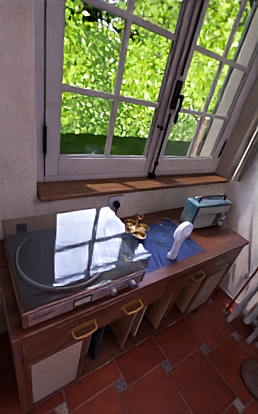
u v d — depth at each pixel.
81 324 0.764
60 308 0.649
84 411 1.093
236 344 1.583
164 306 1.250
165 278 0.922
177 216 1.381
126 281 0.778
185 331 1.580
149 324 1.380
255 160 1.541
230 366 1.441
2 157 0.744
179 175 1.458
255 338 1.659
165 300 1.235
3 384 1.112
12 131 0.718
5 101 0.664
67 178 1.036
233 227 1.749
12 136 0.726
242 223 1.683
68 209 1.015
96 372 1.245
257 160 1.530
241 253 1.723
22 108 0.698
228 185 1.735
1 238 0.911
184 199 1.504
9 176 0.791
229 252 1.211
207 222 1.294
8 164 0.767
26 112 0.710
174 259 1.026
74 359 0.908
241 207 1.672
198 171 1.584
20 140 0.745
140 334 1.313
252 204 1.600
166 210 1.415
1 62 0.611
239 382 1.369
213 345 1.537
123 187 1.112
